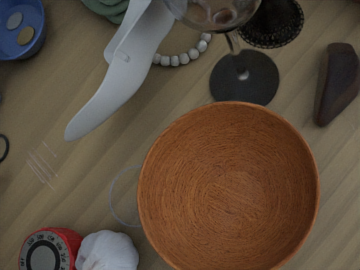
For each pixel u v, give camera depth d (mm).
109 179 333
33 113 381
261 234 269
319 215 274
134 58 241
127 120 345
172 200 286
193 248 269
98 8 367
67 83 379
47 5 425
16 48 412
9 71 411
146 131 336
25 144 373
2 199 362
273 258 241
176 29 359
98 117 261
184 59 337
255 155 286
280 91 311
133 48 233
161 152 278
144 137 335
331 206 273
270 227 268
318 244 268
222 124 282
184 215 286
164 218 276
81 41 390
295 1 330
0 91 406
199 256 264
